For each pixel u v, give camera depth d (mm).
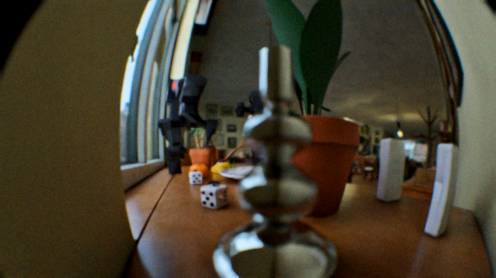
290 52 91
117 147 105
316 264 89
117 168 106
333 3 111
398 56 2172
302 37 158
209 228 173
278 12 165
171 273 93
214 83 4687
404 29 1347
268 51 89
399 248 110
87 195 59
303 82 211
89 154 62
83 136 54
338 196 205
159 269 94
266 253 90
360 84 4155
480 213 97
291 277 80
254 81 4718
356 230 159
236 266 90
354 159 8326
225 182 457
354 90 4732
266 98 97
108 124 85
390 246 117
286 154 97
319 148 175
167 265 100
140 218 178
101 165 78
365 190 347
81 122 50
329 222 187
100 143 75
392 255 103
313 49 167
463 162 310
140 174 448
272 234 101
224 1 1442
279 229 106
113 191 96
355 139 180
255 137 90
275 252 90
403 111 5710
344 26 1841
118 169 108
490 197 71
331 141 167
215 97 6102
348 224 177
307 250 93
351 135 174
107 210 82
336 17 128
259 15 1823
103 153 81
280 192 85
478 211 107
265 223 106
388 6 1040
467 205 185
